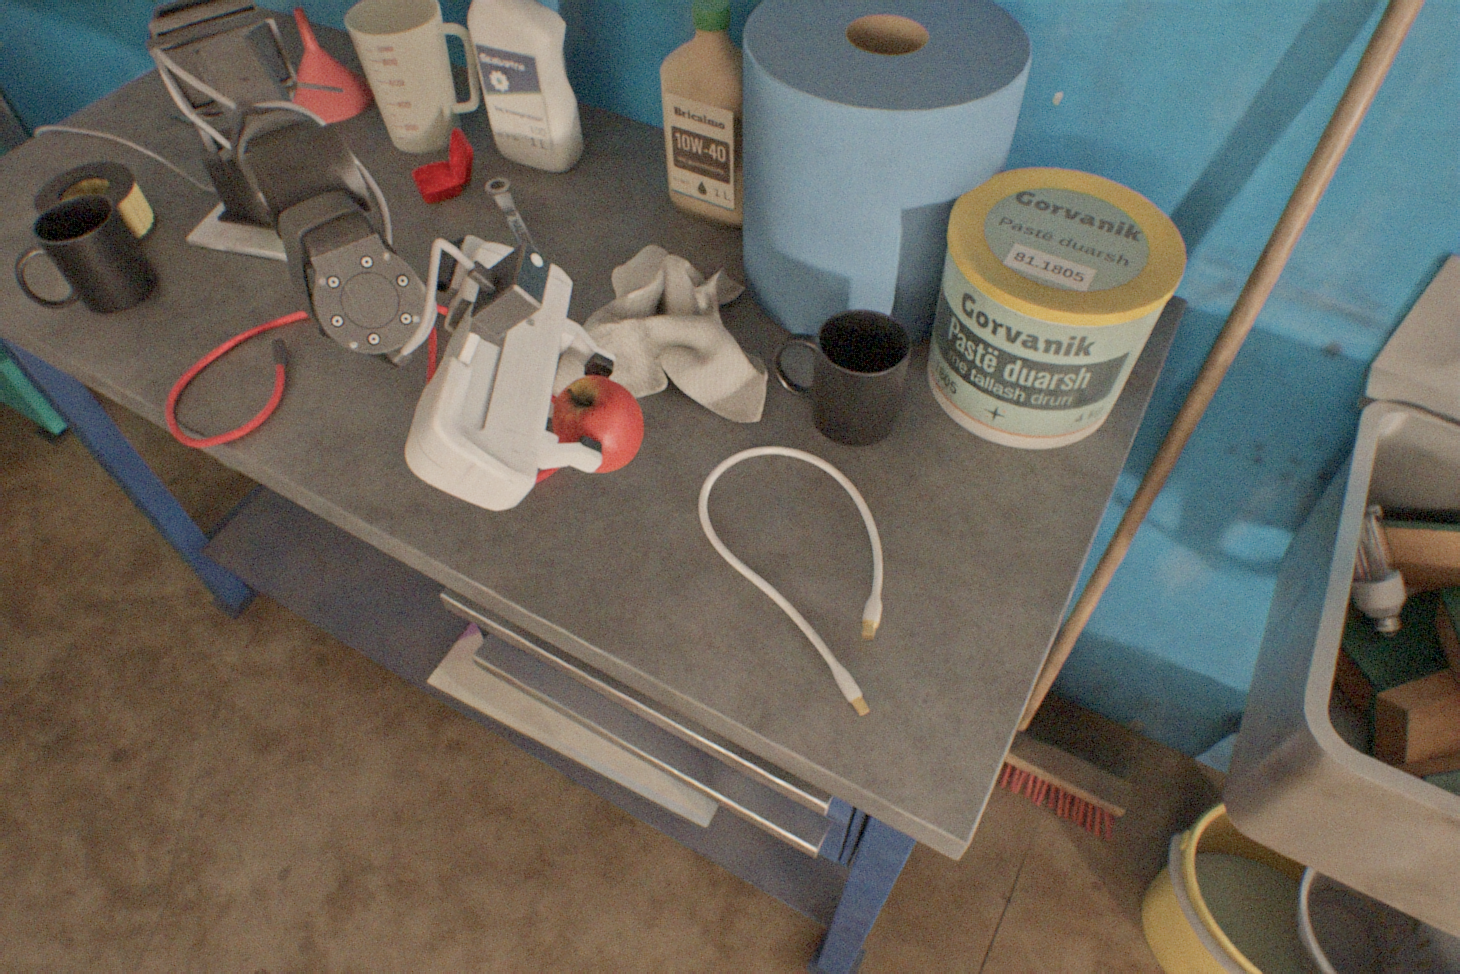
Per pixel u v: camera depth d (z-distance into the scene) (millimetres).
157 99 1230
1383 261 841
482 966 1385
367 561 1604
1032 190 804
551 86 1032
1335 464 1022
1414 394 889
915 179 766
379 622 1532
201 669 1684
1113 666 1502
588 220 1055
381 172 1116
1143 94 847
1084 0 814
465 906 1438
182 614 1754
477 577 769
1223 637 1319
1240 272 921
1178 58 809
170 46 644
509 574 770
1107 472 832
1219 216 892
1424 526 907
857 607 750
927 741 682
